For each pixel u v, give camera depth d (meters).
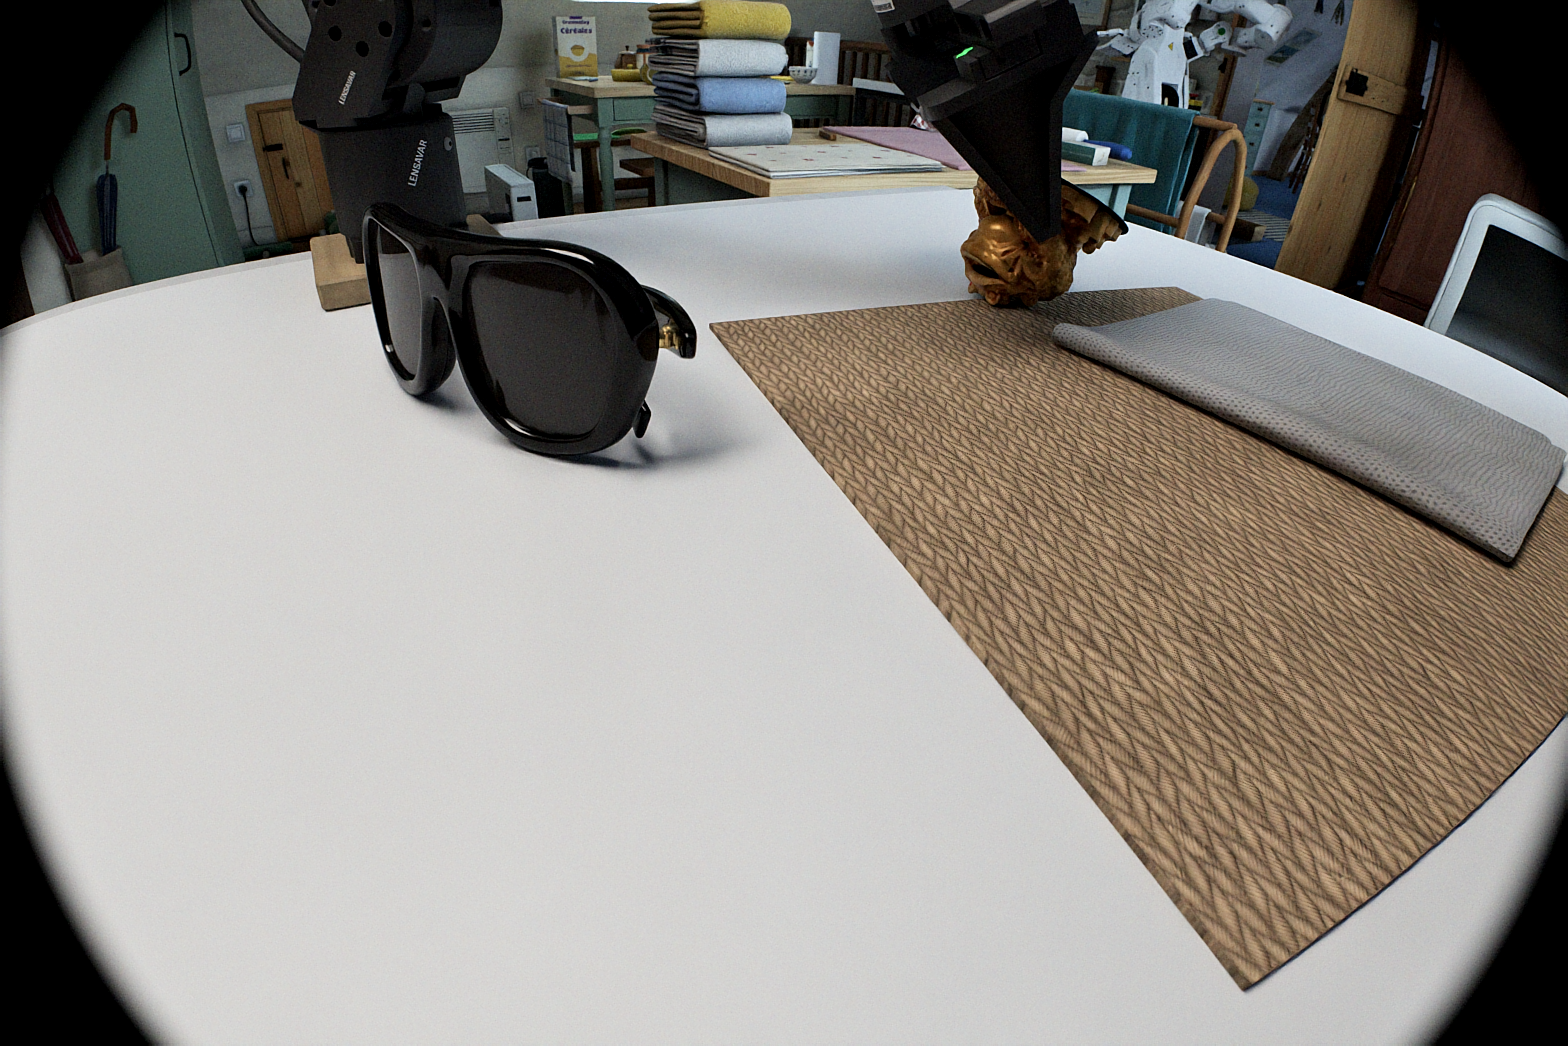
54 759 0.112
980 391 0.251
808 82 3.266
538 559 0.168
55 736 0.116
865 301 0.332
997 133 0.259
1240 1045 0.089
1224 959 0.098
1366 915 0.104
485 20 0.291
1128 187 1.422
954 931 0.103
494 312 0.191
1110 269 0.407
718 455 0.212
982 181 0.319
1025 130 0.259
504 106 3.767
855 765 0.127
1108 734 0.131
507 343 0.194
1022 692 0.139
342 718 0.128
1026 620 0.156
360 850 0.107
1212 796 0.120
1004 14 0.203
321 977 0.091
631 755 0.126
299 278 0.336
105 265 1.842
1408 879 0.108
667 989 0.095
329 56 0.256
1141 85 2.388
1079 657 0.147
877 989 0.096
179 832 0.105
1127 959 0.100
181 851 0.103
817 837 0.115
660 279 0.345
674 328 0.191
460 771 0.121
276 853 0.105
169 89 1.837
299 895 0.100
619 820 0.115
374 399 0.231
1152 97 2.368
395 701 0.132
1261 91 6.895
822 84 3.299
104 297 0.329
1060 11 0.209
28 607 0.142
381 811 0.113
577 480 0.197
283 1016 0.086
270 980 0.089
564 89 3.024
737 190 1.154
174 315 0.295
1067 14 0.210
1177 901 0.106
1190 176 3.148
